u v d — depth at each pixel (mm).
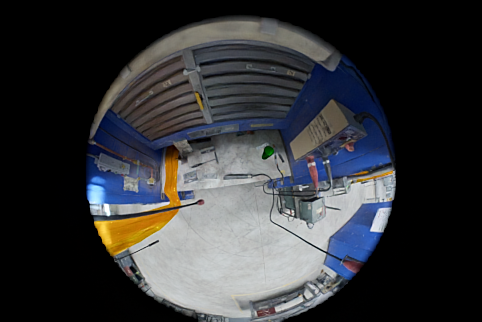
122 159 336
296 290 974
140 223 1395
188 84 305
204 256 1383
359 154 202
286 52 165
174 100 367
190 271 1223
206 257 1379
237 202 1676
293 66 256
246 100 495
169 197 926
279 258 1400
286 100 493
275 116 670
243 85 389
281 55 189
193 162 878
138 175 510
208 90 380
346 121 118
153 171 721
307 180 657
